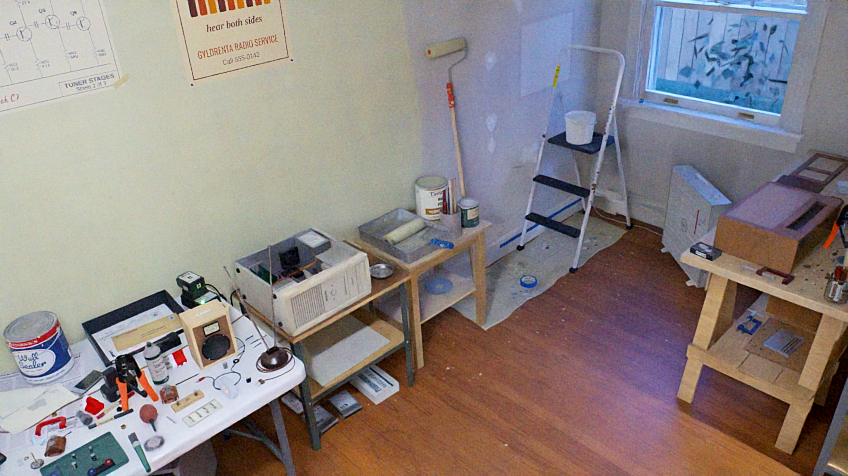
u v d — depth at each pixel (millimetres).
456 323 3501
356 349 2874
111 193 2260
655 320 3416
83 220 2222
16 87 1949
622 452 2656
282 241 2742
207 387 2067
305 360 2818
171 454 1850
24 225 2093
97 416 1960
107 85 2133
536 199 4169
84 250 2258
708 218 3410
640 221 4377
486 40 3353
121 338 2304
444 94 3266
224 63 2396
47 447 1840
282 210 2800
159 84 2254
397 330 2989
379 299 3426
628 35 3903
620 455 2643
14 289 2135
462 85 3337
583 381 3043
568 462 2629
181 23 2237
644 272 3826
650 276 3785
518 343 3320
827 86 3226
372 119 2988
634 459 2620
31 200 2084
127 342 2283
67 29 1995
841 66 3146
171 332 2278
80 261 2260
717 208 3369
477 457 2682
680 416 2809
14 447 1879
